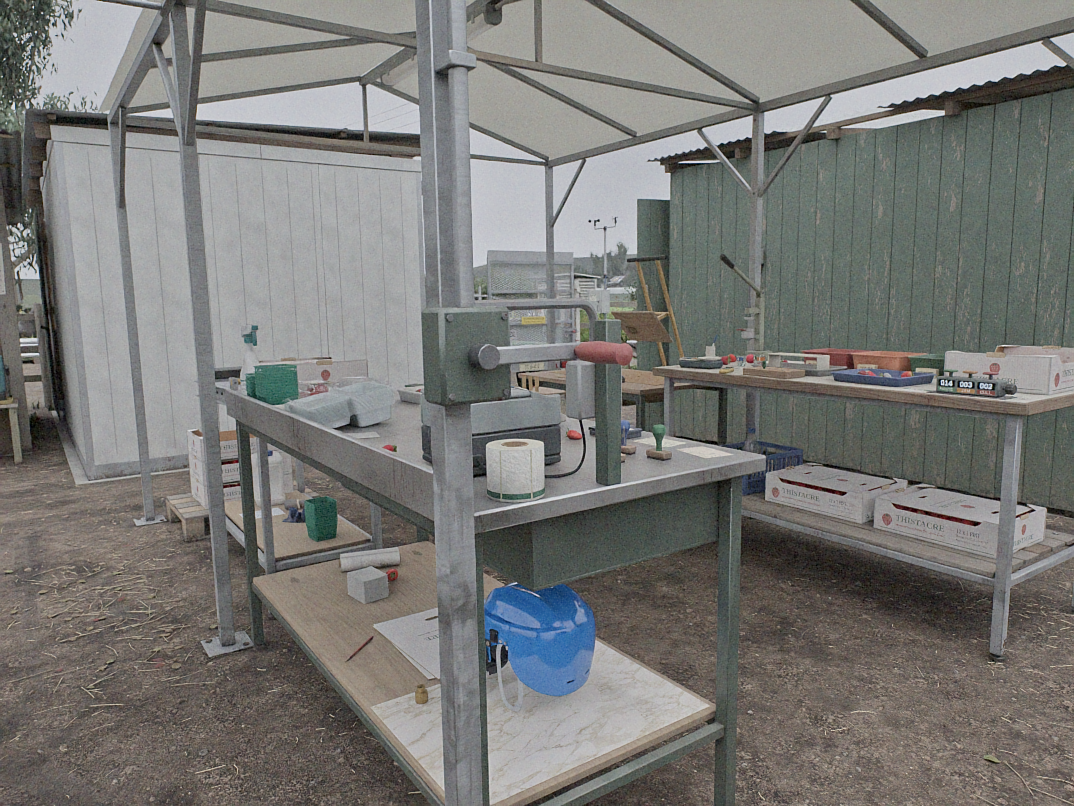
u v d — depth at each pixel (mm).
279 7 2905
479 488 1371
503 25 3689
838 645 2596
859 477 3276
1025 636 2631
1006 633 2457
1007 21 2898
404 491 1376
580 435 1819
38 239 7402
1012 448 2362
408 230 6308
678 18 3320
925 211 4435
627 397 3835
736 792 1840
